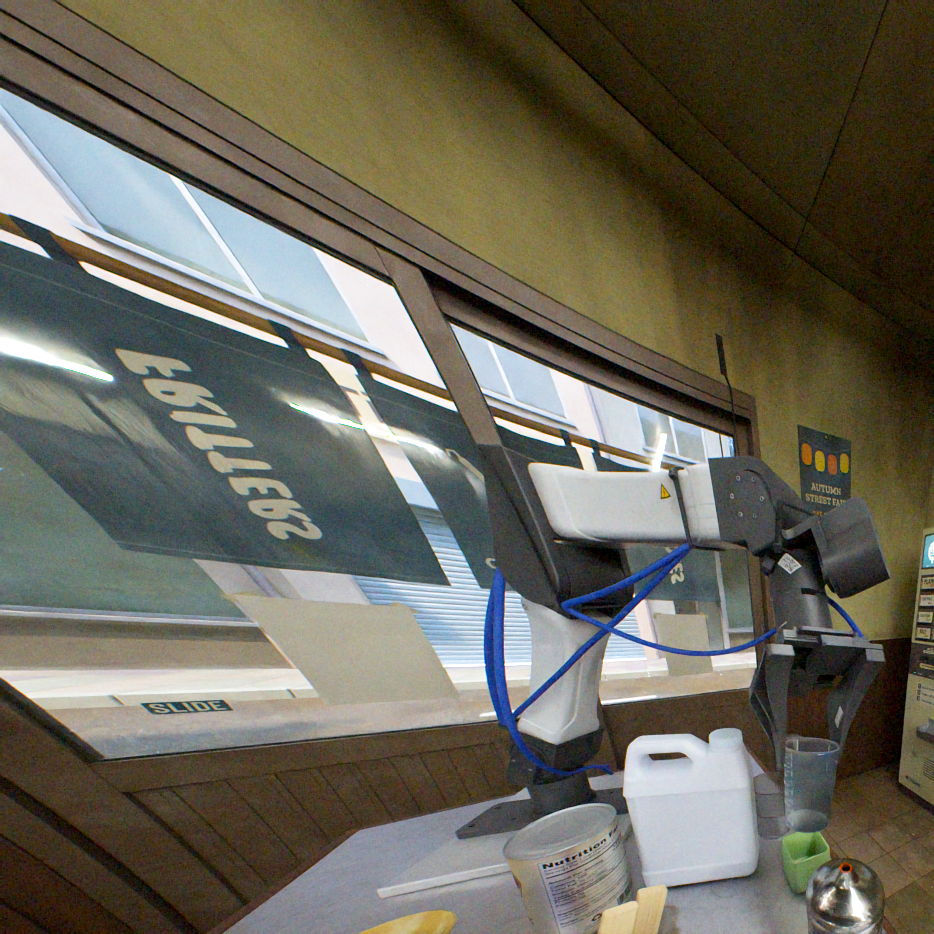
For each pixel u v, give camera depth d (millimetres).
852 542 283
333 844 526
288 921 422
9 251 1000
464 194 1051
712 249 1277
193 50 926
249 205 968
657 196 1199
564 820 369
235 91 942
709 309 1299
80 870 1105
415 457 1200
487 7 1043
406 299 1047
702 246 1264
